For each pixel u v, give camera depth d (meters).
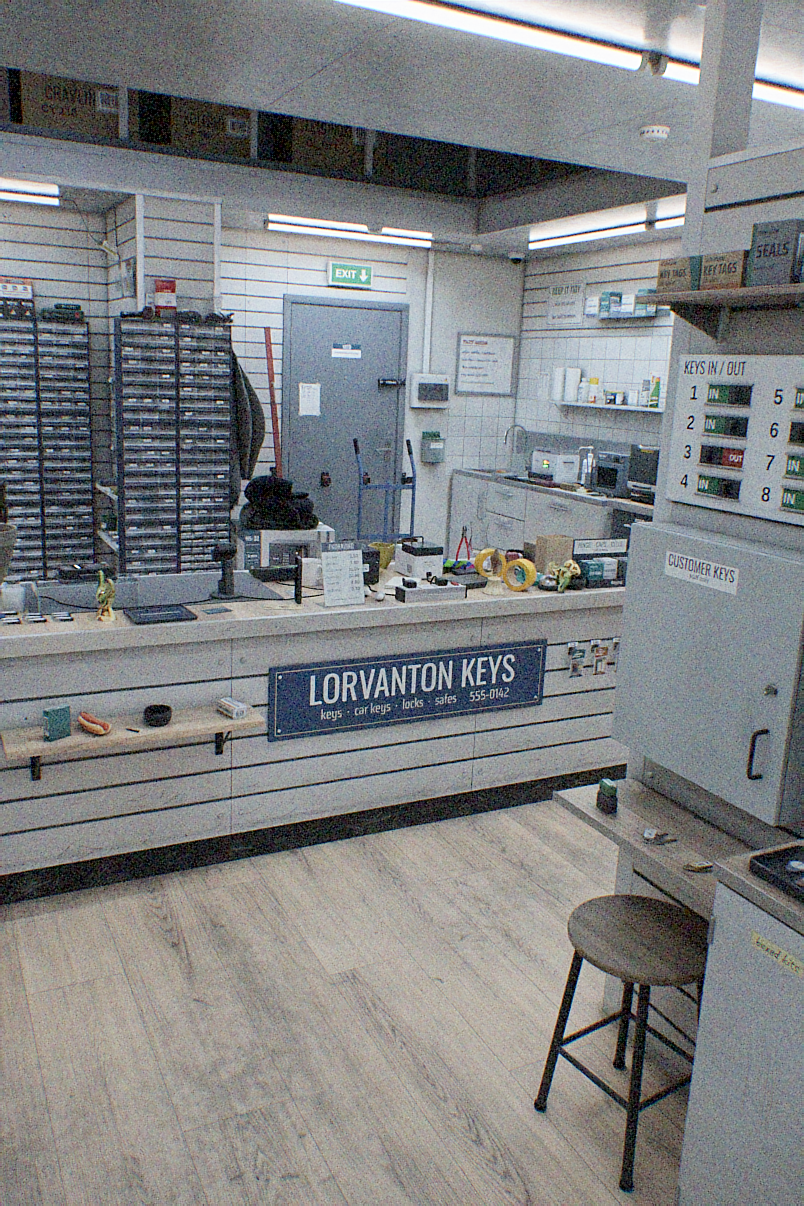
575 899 2.992
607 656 3.598
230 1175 1.915
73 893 2.898
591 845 3.344
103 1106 2.077
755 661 1.808
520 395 7.443
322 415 6.813
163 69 2.935
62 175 4.951
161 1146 1.978
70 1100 2.089
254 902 2.893
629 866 2.337
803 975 1.421
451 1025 2.386
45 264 5.802
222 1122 2.048
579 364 6.771
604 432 6.574
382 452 7.087
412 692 3.284
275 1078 2.181
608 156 3.803
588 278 6.623
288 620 2.987
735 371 1.921
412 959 2.647
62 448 5.935
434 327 7.052
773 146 1.822
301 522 5.519
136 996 2.441
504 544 6.756
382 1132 2.040
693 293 1.821
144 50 2.764
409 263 6.854
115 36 2.656
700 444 2.012
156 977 2.520
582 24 2.408
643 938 1.971
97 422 6.137
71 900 2.860
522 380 7.407
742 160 1.890
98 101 5.182
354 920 2.823
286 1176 1.918
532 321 7.241
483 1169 1.957
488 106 3.177
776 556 1.759
